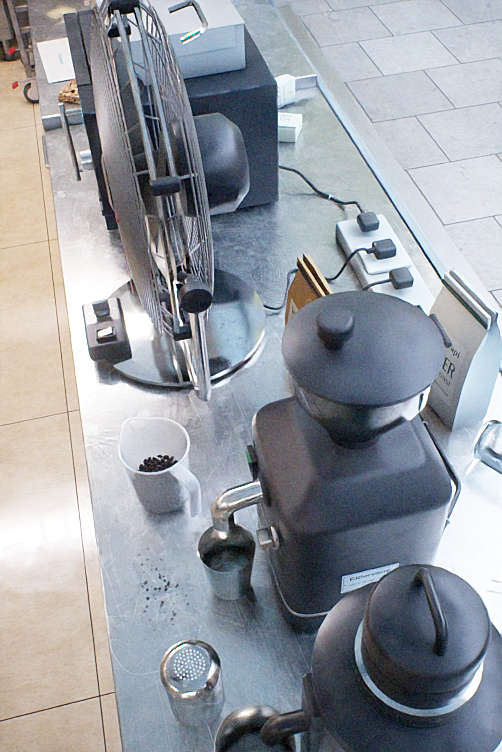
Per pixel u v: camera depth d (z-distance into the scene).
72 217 1.660
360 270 1.456
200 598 1.055
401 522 0.855
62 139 1.878
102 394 1.314
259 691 0.968
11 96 3.816
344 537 0.850
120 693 0.974
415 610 0.629
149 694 0.971
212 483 1.182
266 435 0.917
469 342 1.105
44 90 1.985
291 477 0.863
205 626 1.028
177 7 1.056
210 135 1.123
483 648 0.610
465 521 1.117
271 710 0.834
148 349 1.349
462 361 1.127
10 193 3.248
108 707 1.806
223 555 1.068
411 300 1.386
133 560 1.099
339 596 0.952
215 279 1.468
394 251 1.439
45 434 2.365
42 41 2.180
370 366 0.744
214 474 1.193
